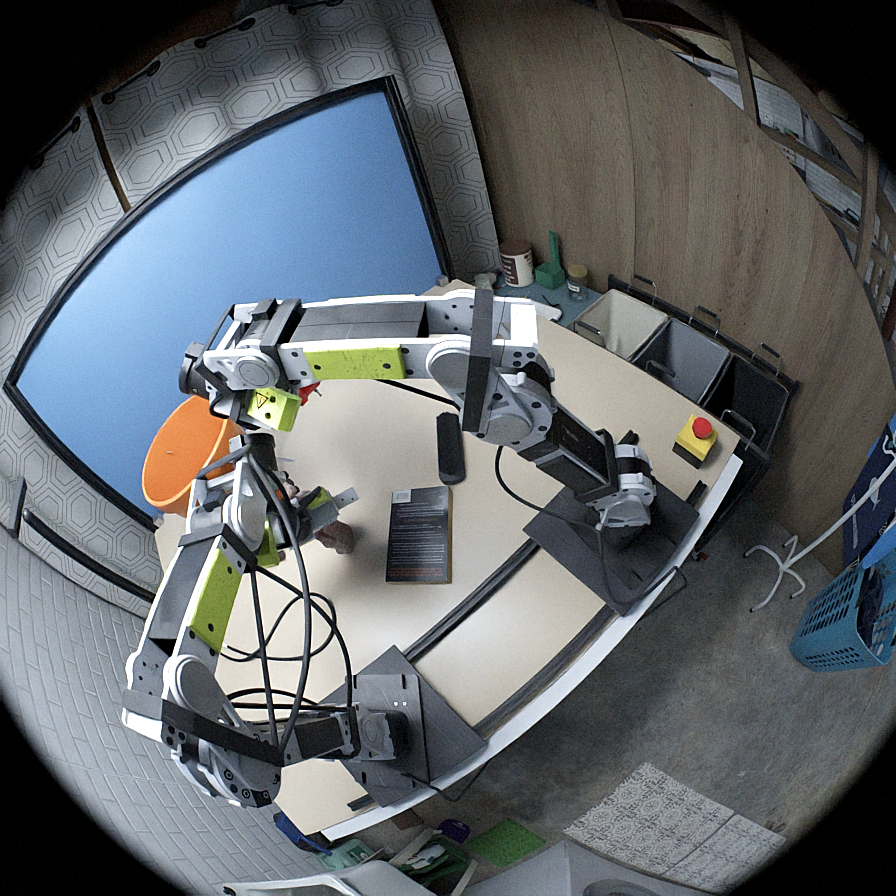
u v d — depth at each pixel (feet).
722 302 3.184
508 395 1.055
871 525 1.646
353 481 2.647
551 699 1.655
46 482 2.138
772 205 1.828
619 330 4.583
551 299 4.620
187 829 1.204
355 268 3.064
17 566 1.575
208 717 0.562
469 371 0.969
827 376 2.407
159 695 0.587
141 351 2.094
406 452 2.683
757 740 2.572
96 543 2.940
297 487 2.659
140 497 2.648
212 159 1.583
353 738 1.099
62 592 2.422
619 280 4.068
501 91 2.944
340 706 1.247
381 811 1.382
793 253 1.989
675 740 3.144
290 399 1.214
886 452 1.424
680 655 3.808
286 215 2.341
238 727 0.637
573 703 3.858
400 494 2.428
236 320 1.157
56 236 1.116
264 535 1.247
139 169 1.543
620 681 3.863
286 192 2.208
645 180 2.826
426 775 1.421
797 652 2.929
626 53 1.502
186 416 2.256
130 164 1.392
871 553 1.553
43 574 2.146
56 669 1.389
